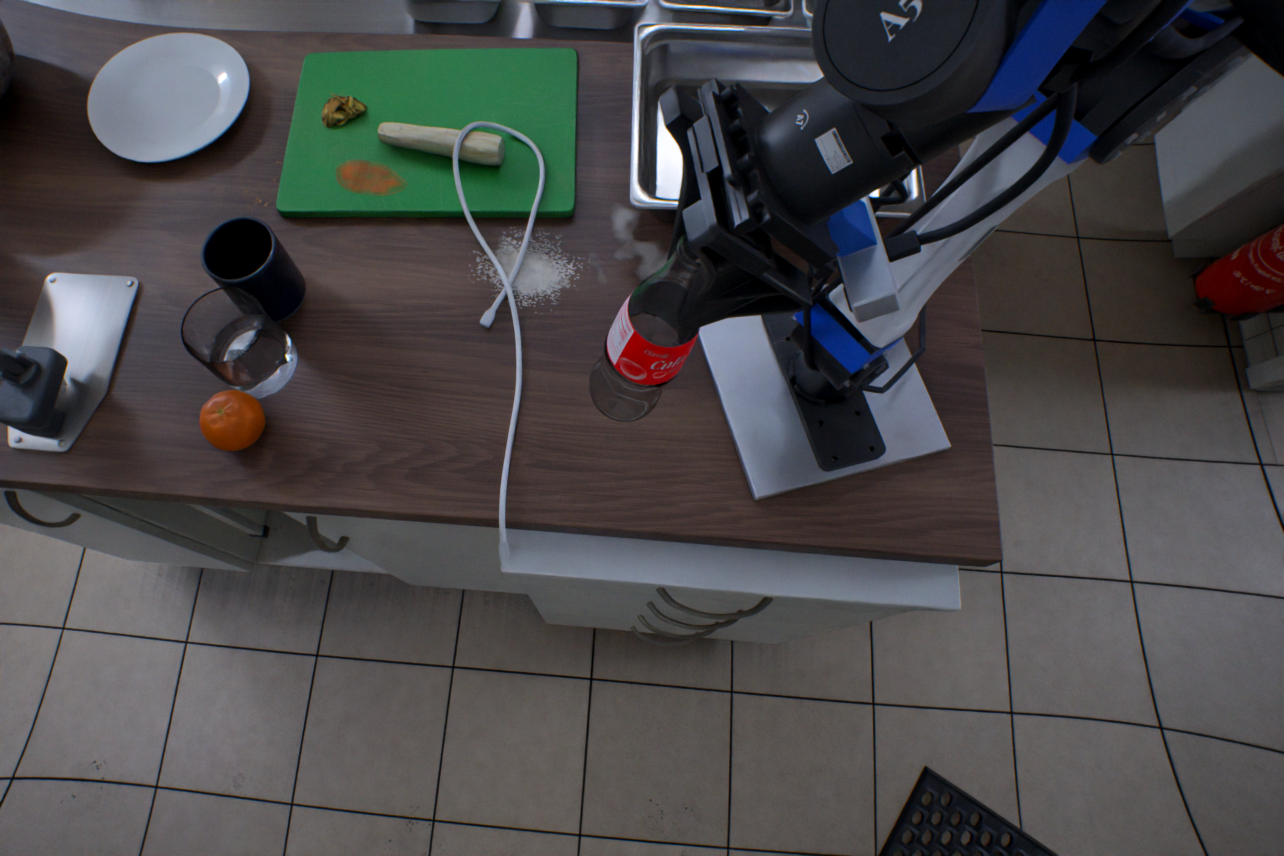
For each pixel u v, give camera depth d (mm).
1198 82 428
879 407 766
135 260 852
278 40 955
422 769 1529
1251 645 1581
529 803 1505
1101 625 1594
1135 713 1538
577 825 1491
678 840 1480
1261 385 1738
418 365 804
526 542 789
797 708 1554
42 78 938
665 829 1487
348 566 1534
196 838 1491
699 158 328
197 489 764
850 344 623
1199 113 1803
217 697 1579
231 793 1518
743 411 767
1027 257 1885
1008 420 1746
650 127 893
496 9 996
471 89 905
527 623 1617
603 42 942
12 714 1573
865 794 1499
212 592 1649
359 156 876
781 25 1000
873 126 301
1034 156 478
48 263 854
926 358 797
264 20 1019
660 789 1510
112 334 818
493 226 858
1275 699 1551
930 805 1478
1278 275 1599
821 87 314
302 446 777
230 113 898
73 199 882
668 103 347
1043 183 485
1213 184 1727
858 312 402
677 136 354
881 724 1541
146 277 845
